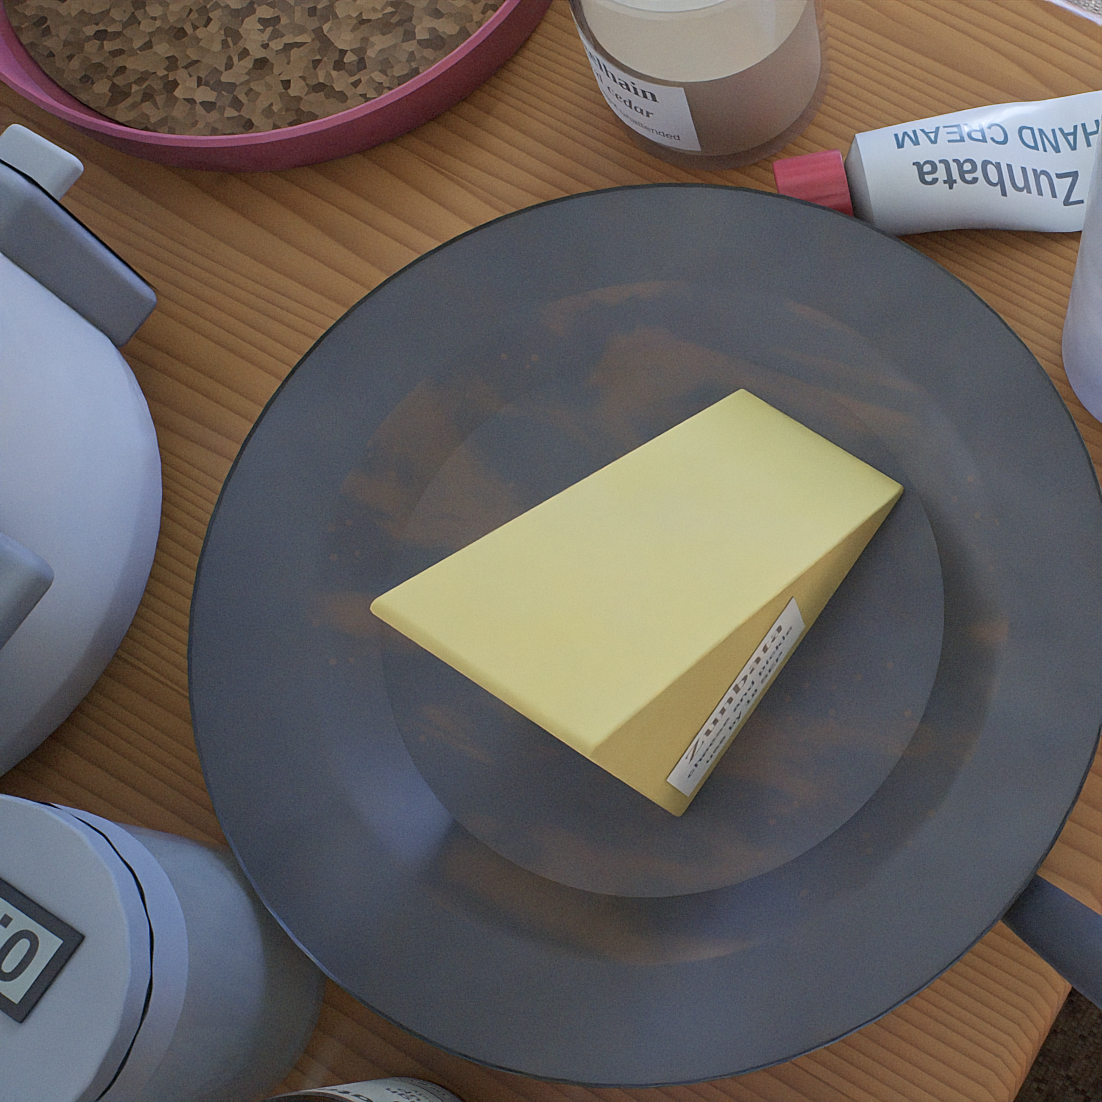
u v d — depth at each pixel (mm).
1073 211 497
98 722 459
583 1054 385
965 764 409
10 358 385
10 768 439
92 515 418
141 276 464
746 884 410
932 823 404
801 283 451
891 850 403
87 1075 319
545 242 454
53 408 401
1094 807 446
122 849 346
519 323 450
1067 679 412
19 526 388
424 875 404
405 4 525
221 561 425
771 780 419
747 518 397
